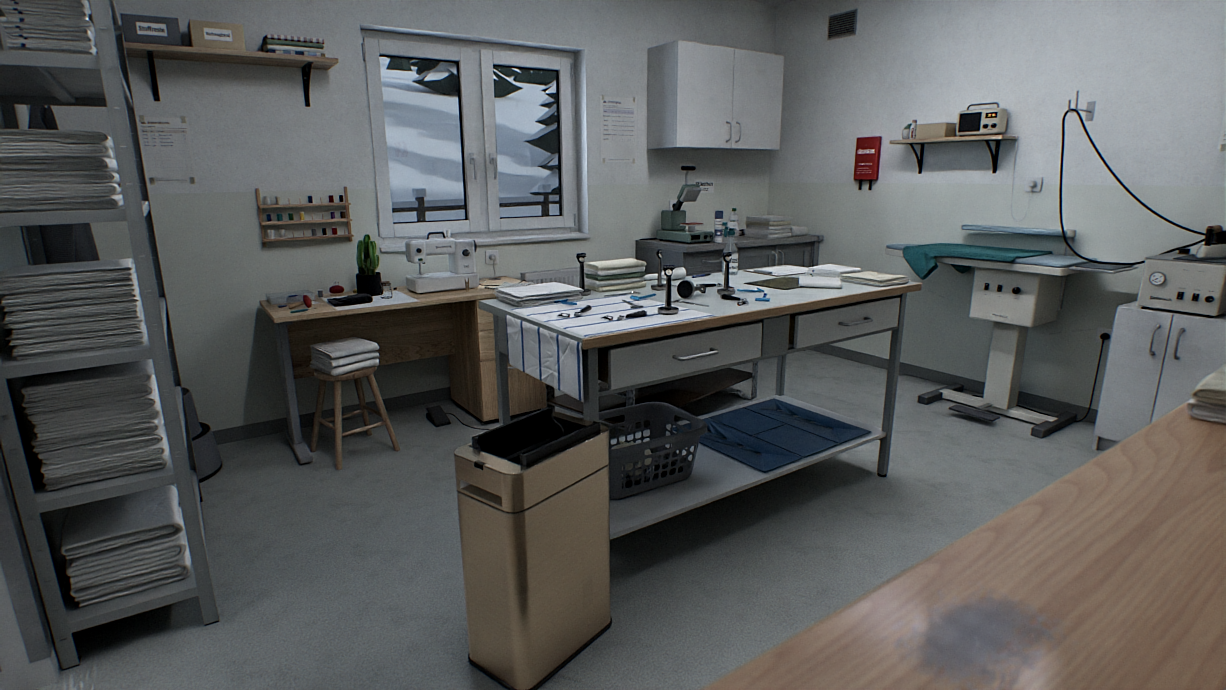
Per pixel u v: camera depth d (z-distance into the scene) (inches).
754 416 122.43
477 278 142.14
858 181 181.01
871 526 100.35
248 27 122.19
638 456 90.23
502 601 66.12
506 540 63.60
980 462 122.24
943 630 21.77
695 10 178.83
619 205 177.81
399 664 72.42
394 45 141.50
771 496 110.32
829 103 184.96
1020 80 143.07
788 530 99.58
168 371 71.24
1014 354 140.61
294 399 127.86
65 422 68.69
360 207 140.36
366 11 133.08
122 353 68.63
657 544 96.19
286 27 125.70
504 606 66.08
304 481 117.18
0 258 76.52
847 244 187.03
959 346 163.89
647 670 71.33
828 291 100.69
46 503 67.37
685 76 165.74
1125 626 21.38
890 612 22.96
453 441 134.87
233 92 123.02
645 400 139.54
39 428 67.67
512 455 72.50
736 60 174.04
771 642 75.43
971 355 161.65
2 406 63.62
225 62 120.72
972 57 150.80
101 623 72.40
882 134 172.84
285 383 127.09
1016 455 125.06
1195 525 27.61
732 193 200.19
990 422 142.10
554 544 67.53
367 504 108.72
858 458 124.78
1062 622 21.82
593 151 169.86
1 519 63.73
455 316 147.34
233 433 134.94
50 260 99.49
